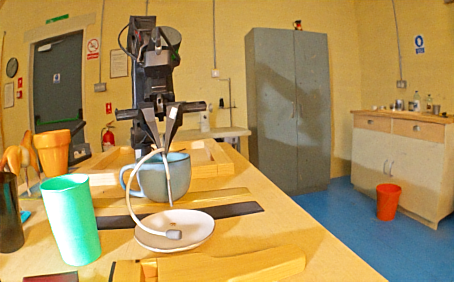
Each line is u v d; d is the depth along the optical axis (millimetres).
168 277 214
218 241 325
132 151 971
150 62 360
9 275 162
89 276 219
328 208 2420
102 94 2508
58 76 2389
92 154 982
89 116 2492
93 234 256
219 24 2758
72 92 2476
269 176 2676
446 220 1698
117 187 547
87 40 2362
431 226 1663
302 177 2780
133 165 442
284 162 2701
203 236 323
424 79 2172
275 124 2624
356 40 3248
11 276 162
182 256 253
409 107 2310
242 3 2790
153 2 2522
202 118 2502
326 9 3074
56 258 234
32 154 426
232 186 554
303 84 2652
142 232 322
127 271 215
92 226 256
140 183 433
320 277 235
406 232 1707
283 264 237
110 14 2400
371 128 2439
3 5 1807
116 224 353
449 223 1633
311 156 2778
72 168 710
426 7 1917
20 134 2211
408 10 2192
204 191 516
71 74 2443
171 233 311
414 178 1849
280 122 2635
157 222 358
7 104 2086
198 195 493
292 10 2957
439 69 1937
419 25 2087
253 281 226
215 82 2834
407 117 1884
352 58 3259
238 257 253
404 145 1970
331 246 292
